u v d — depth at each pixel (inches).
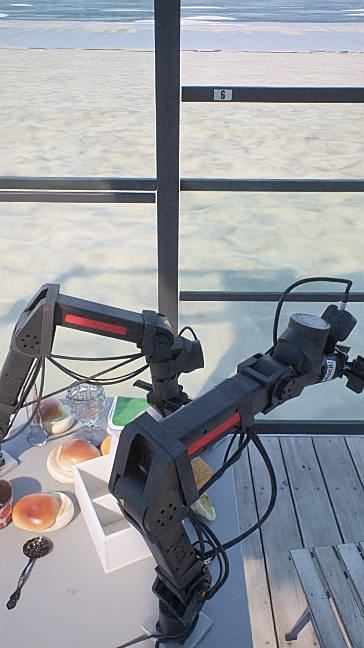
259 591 70.30
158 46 58.20
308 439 94.34
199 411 28.27
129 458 28.37
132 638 36.15
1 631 36.48
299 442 93.68
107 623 36.98
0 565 40.62
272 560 74.19
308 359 32.13
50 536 42.79
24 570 39.64
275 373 30.64
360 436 95.19
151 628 36.18
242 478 86.56
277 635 65.80
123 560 40.16
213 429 27.98
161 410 48.73
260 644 64.65
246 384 30.15
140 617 37.35
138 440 27.77
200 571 33.80
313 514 80.76
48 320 40.21
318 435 95.27
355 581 51.79
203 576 33.73
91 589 39.05
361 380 34.58
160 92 60.55
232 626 36.89
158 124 62.31
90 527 42.11
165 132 62.77
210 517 43.61
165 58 58.80
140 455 28.12
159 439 26.21
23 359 42.51
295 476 87.06
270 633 65.76
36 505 42.47
